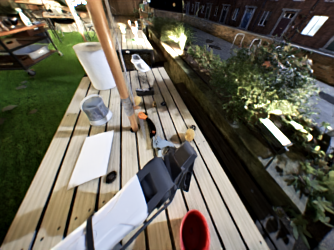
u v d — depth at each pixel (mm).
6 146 1038
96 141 577
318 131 998
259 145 799
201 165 570
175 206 440
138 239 367
